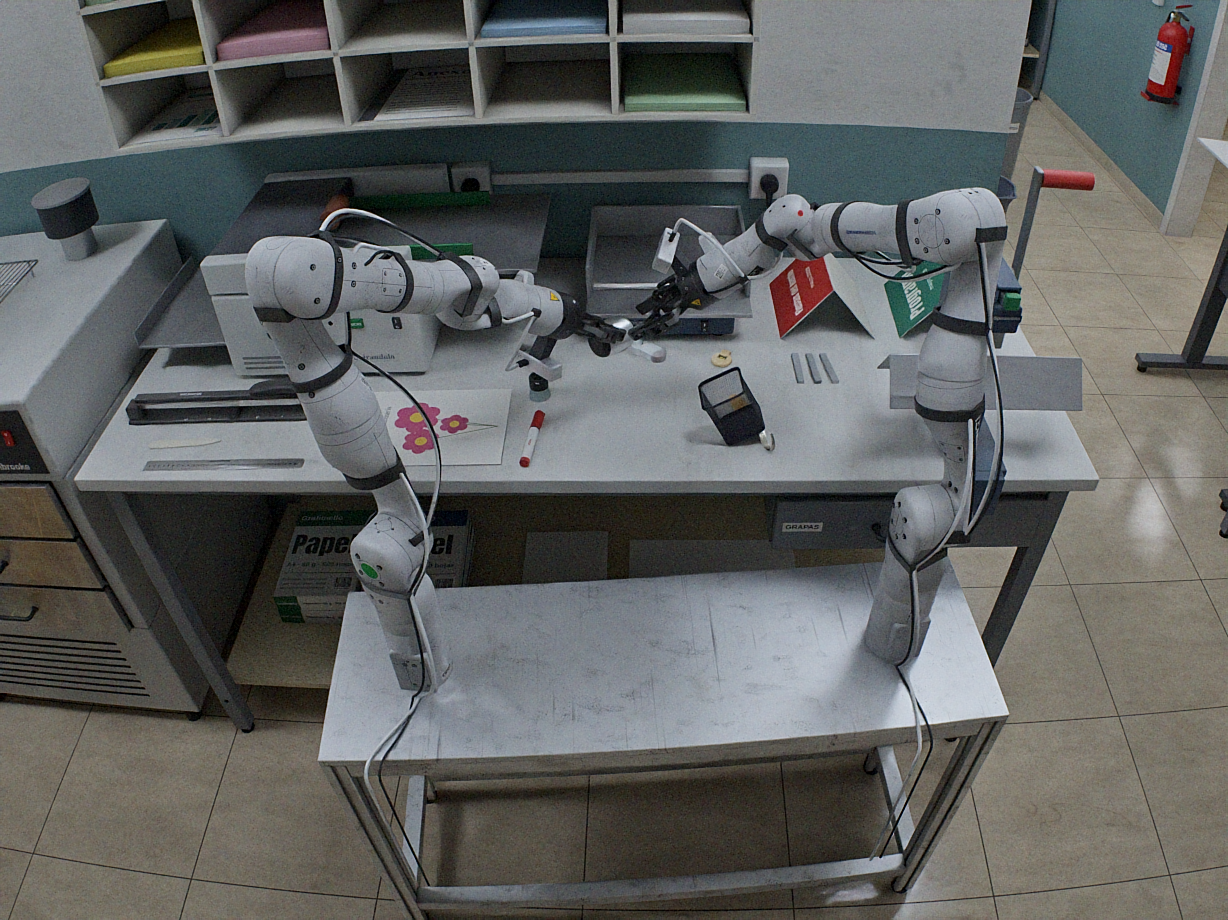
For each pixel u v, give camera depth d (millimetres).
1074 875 1821
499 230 1744
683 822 1992
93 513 1717
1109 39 4401
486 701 1411
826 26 1707
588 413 1650
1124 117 4351
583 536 2377
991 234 1056
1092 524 2629
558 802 2039
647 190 1971
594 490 1533
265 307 1011
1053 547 2567
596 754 1343
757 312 1885
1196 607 2363
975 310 1126
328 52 1455
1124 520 2635
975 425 1182
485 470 1544
